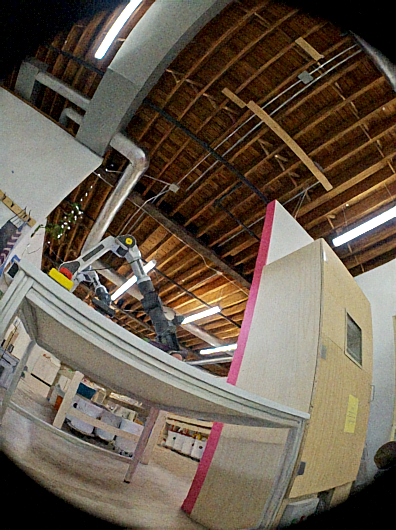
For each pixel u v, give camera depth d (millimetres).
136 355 507
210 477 973
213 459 1067
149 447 2156
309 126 2257
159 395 1092
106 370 1019
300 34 1576
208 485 933
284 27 1565
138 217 4557
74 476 826
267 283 1794
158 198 4018
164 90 2599
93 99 2166
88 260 848
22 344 6715
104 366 935
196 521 747
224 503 772
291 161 2798
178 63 2257
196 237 4094
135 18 1634
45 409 2373
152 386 907
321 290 1318
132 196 3697
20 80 2035
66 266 767
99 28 1839
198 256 4474
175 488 1386
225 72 2155
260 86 2277
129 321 8021
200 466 1126
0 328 342
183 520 729
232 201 3701
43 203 2185
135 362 499
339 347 1213
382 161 2171
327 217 3193
